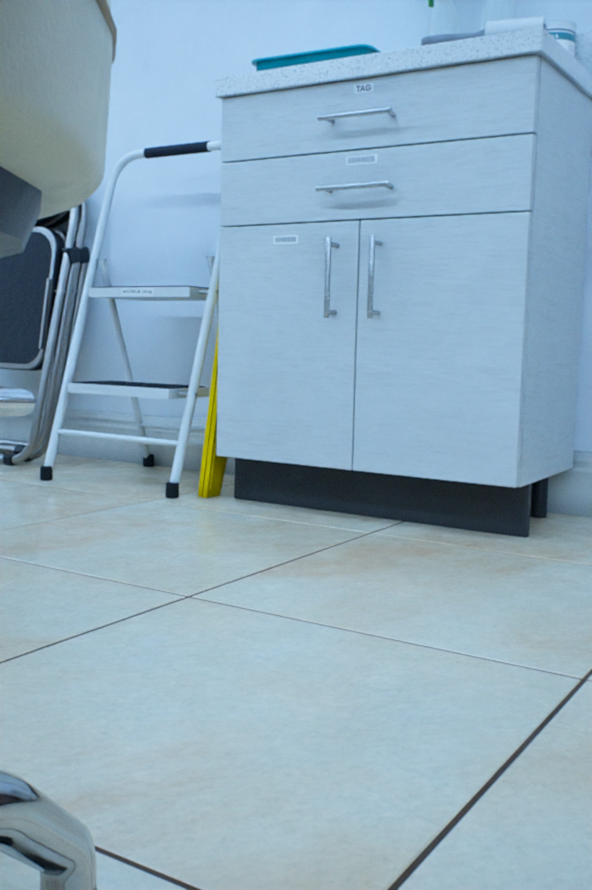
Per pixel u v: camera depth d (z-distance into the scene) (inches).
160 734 32.81
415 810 27.93
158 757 31.02
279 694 36.78
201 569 56.28
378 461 70.53
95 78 8.32
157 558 58.78
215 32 93.13
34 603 48.32
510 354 64.51
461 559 60.54
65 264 98.44
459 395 66.71
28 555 58.73
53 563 56.85
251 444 76.58
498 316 64.76
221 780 29.52
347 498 75.36
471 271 65.55
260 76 72.94
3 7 6.46
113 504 77.06
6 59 6.57
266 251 74.42
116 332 94.12
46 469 88.42
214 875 24.29
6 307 101.75
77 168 8.54
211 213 95.03
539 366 67.27
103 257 103.19
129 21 98.78
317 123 71.13
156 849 25.46
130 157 92.51
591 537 68.56
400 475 72.71
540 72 62.78
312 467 76.89
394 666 40.28
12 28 6.60
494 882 24.29
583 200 73.54
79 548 60.99
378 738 32.93
